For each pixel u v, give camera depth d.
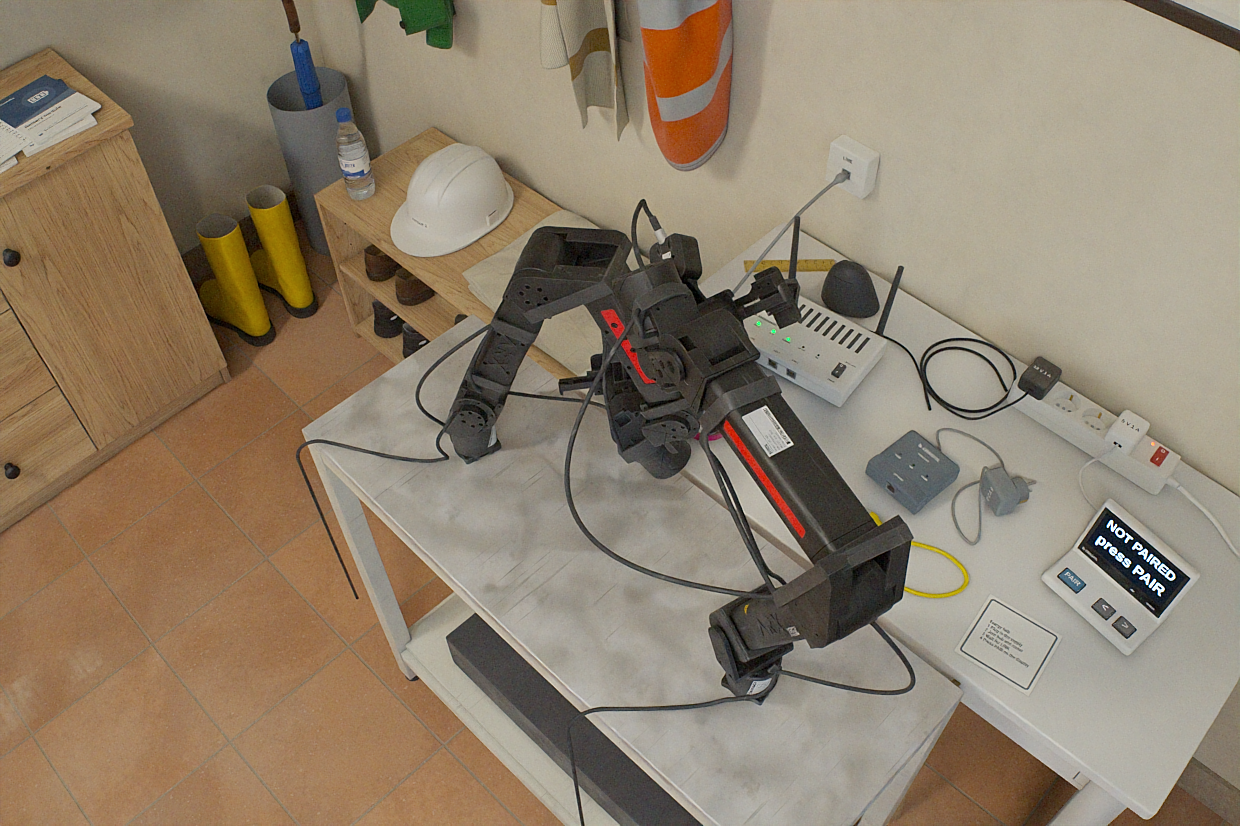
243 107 2.648
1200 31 1.109
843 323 1.591
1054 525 1.400
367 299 2.626
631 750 1.197
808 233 1.813
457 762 1.972
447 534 1.374
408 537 1.380
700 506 1.399
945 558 1.371
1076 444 1.480
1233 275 1.271
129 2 2.260
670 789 1.183
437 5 2.023
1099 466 1.461
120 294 2.188
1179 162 1.240
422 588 2.217
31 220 1.939
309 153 2.604
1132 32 1.188
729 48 1.639
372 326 2.644
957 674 1.272
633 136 2.004
